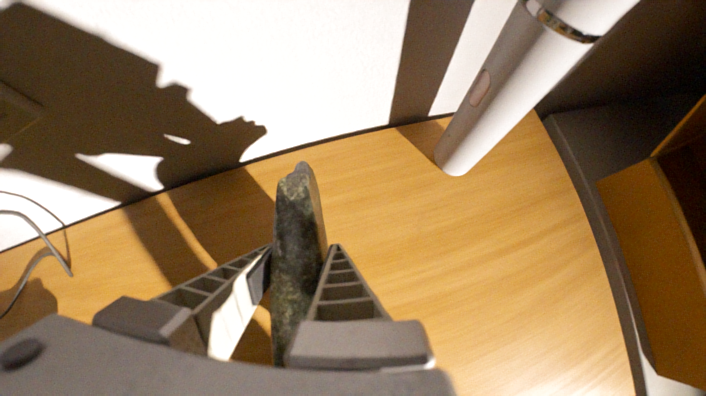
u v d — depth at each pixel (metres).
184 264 0.151
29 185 0.099
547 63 0.062
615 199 0.165
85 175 0.118
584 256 0.147
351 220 0.160
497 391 0.122
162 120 0.108
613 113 0.215
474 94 0.100
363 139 0.178
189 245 0.156
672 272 0.117
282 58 0.101
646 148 0.200
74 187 0.123
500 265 0.148
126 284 0.145
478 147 0.124
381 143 0.177
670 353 0.114
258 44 0.089
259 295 0.080
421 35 0.106
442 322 0.139
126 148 0.114
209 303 0.053
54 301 0.137
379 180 0.168
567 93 0.192
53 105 0.067
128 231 0.159
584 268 0.144
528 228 0.155
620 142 0.202
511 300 0.141
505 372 0.126
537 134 0.180
